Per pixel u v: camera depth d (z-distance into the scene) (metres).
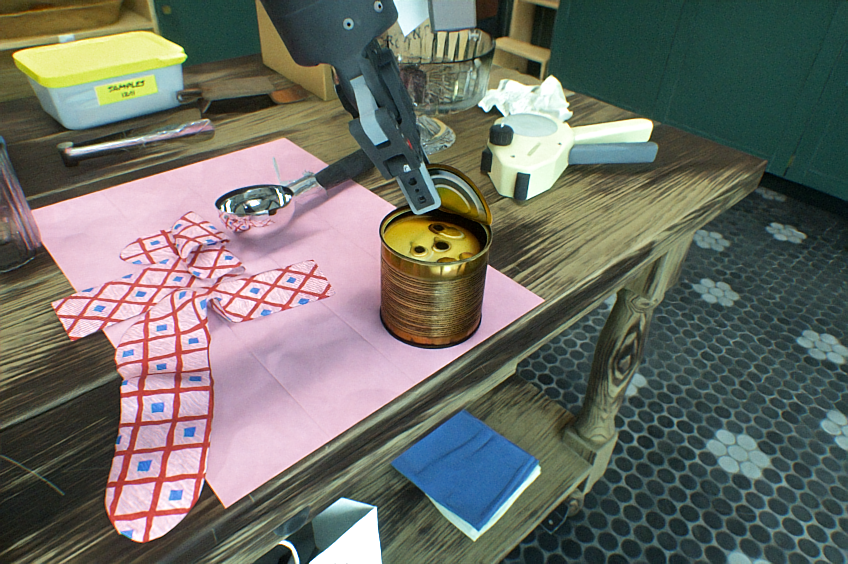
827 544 1.192
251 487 0.352
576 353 1.603
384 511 0.975
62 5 2.428
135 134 0.704
